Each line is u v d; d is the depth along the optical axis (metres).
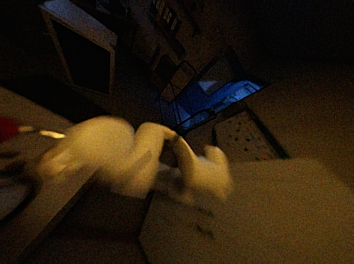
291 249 0.308
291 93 0.974
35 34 0.973
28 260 0.447
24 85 0.894
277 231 0.348
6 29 0.901
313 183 0.353
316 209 0.317
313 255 0.278
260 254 0.346
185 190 0.407
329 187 0.324
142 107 1.850
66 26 0.707
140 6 1.738
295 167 0.412
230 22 1.585
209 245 0.471
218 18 1.589
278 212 0.373
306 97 0.847
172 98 2.458
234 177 0.578
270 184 0.439
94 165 0.090
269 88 1.242
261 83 1.439
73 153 0.080
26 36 0.935
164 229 0.734
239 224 0.435
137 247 0.825
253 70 1.833
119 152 0.109
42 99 0.936
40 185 0.305
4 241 0.237
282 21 1.095
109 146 0.101
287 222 0.344
